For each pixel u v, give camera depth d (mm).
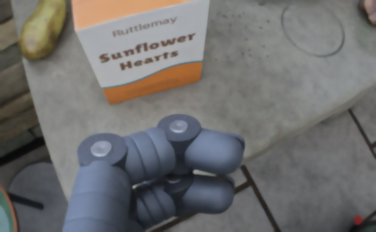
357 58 427
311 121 398
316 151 1196
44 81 388
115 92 357
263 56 416
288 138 418
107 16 248
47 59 399
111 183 121
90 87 389
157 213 151
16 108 895
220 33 425
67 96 383
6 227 481
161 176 162
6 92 822
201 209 156
